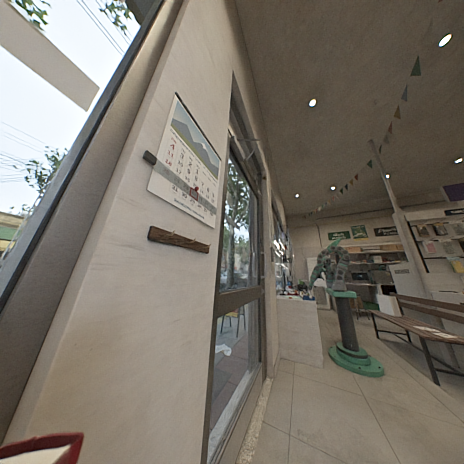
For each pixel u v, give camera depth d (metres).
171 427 0.334
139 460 0.268
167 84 0.431
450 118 2.279
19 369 0.198
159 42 0.499
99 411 0.225
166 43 0.528
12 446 0.067
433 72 1.780
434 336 1.322
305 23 1.457
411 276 2.008
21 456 0.063
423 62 1.700
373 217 4.480
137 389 0.276
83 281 0.223
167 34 0.541
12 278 0.210
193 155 0.509
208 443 0.536
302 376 1.334
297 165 3.305
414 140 2.651
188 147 0.487
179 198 0.424
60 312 0.225
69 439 0.071
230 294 0.820
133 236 0.297
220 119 0.769
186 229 0.445
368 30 1.490
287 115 2.289
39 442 0.069
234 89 1.192
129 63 0.409
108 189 0.307
